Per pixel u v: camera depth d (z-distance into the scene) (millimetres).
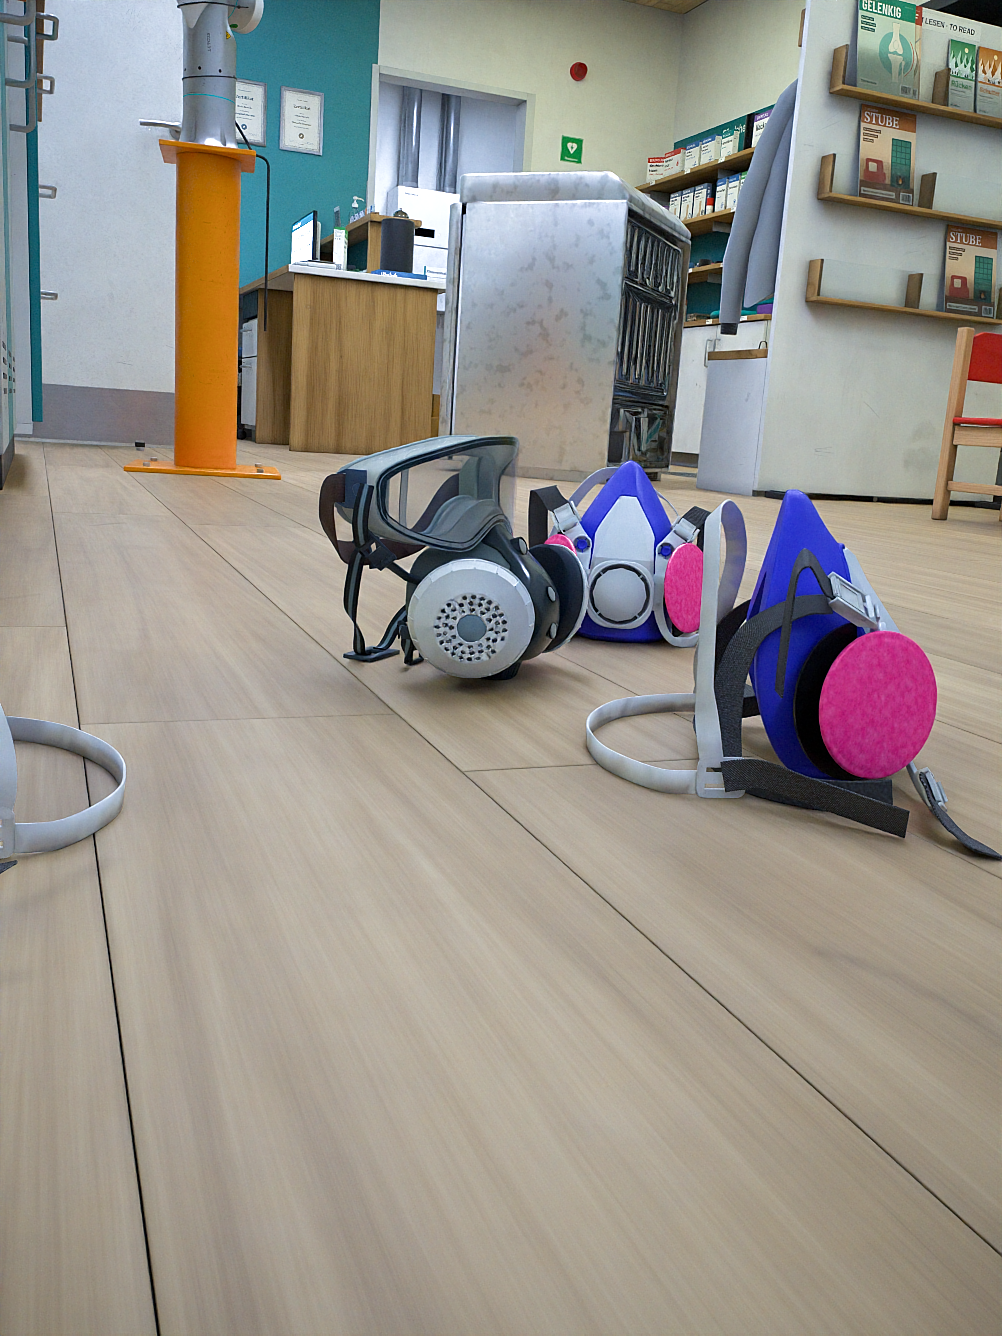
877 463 3835
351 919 411
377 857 470
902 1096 323
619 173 7315
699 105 7096
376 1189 269
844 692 573
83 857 450
